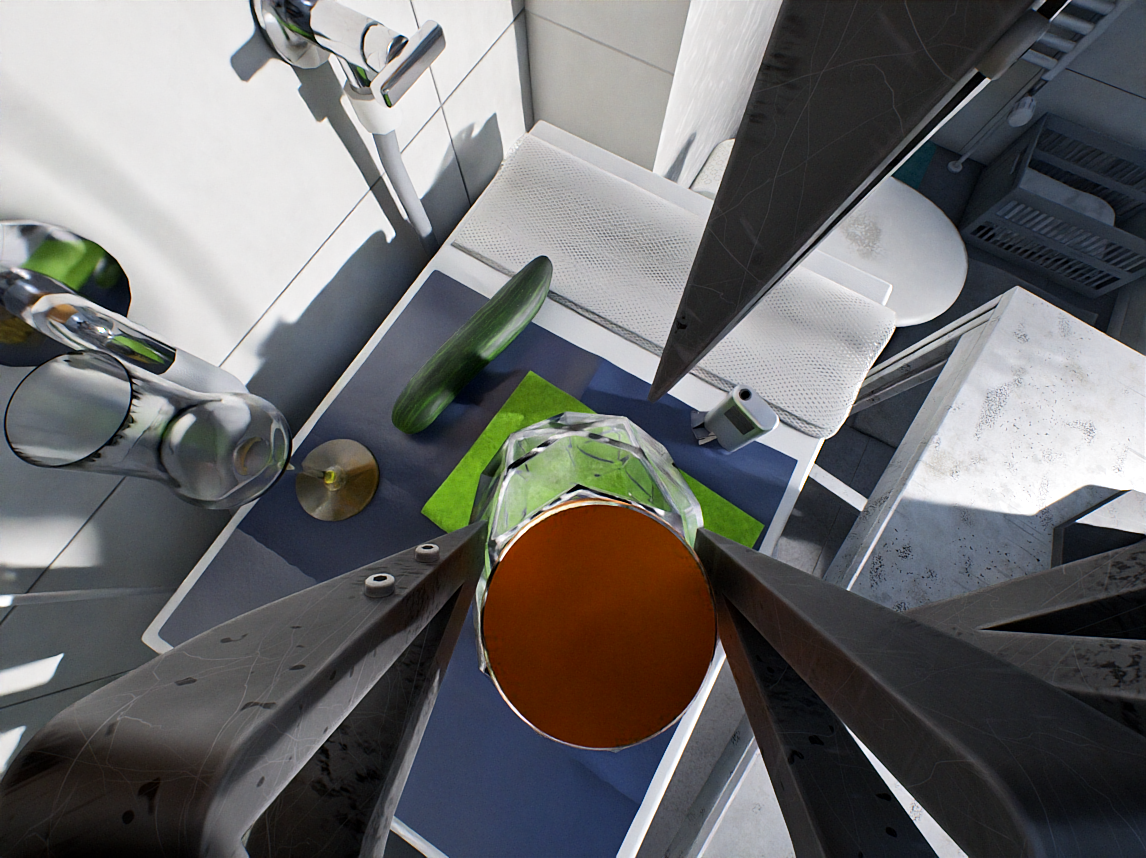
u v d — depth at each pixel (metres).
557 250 0.431
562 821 0.313
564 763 0.322
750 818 0.363
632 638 0.090
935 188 1.478
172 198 0.265
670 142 0.543
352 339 0.473
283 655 0.053
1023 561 0.415
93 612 0.361
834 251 0.884
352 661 0.057
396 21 0.335
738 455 0.381
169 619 0.348
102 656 0.391
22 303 0.216
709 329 0.066
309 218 0.354
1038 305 0.484
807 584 0.078
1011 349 0.470
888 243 0.888
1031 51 1.168
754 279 0.058
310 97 0.307
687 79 0.473
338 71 0.315
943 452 0.442
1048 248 1.316
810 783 0.069
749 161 0.051
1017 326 0.477
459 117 0.446
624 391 0.396
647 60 0.429
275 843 0.064
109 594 0.334
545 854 0.308
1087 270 1.327
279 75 0.283
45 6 0.190
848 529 1.192
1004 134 1.406
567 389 0.395
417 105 0.392
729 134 0.952
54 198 0.221
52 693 0.367
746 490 0.373
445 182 0.478
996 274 1.380
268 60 0.273
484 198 0.451
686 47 0.418
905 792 0.368
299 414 0.459
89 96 0.214
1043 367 0.465
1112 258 1.376
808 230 0.051
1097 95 1.231
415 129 0.404
